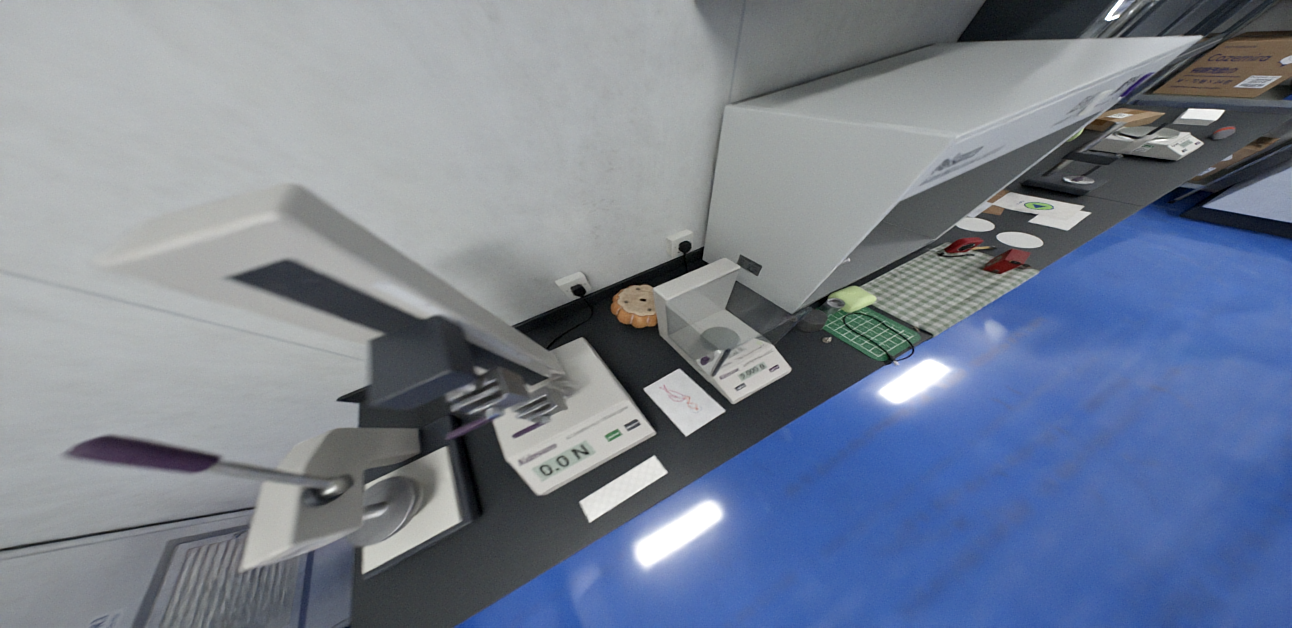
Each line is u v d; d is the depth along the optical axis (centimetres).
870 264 83.7
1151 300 147.0
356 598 49.6
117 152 28.3
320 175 36.7
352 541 46.5
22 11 21.4
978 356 139.3
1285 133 168.0
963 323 152.5
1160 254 165.5
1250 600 81.4
